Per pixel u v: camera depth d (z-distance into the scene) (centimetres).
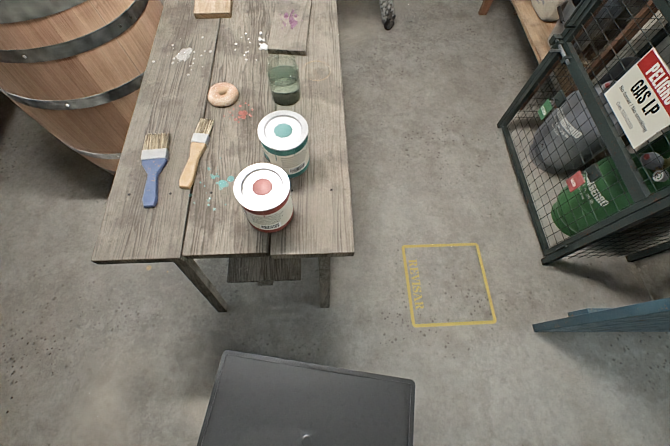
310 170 84.8
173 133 88.1
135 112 90.7
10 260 151.4
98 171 173.5
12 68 100.8
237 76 98.1
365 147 187.3
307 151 79.6
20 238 156.1
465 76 215.7
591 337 147.2
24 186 168.0
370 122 195.4
